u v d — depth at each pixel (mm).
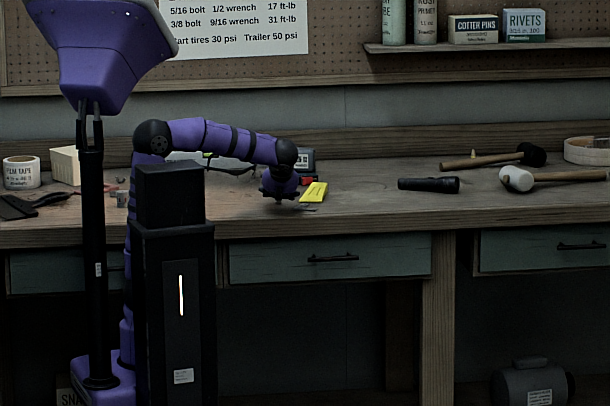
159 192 3507
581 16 4651
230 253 4030
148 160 3709
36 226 3938
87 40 3522
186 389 3611
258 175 4467
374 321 4811
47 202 4131
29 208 4061
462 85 4681
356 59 4593
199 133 3741
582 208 4094
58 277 3986
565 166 4536
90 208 3590
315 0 4539
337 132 4642
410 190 4264
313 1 4539
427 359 4205
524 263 4139
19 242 3922
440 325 4188
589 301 4889
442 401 4238
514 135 4714
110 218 4002
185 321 3575
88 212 3593
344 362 4829
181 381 3602
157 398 3593
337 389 4846
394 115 4674
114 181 4416
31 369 4706
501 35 4633
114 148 4567
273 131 4619
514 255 4131
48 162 4551
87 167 3569
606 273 4875
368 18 4571
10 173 4321
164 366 3582
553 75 4677
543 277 4851
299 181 4340
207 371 3623
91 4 3482
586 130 4740
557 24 4647
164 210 3520
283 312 4767
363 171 4502
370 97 4653
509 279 4838
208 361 3618
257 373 4801
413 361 4781
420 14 4503
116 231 3948
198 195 3541
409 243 4086
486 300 4843
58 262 3978
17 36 4452
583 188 4264
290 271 4062
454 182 4202
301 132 4628
